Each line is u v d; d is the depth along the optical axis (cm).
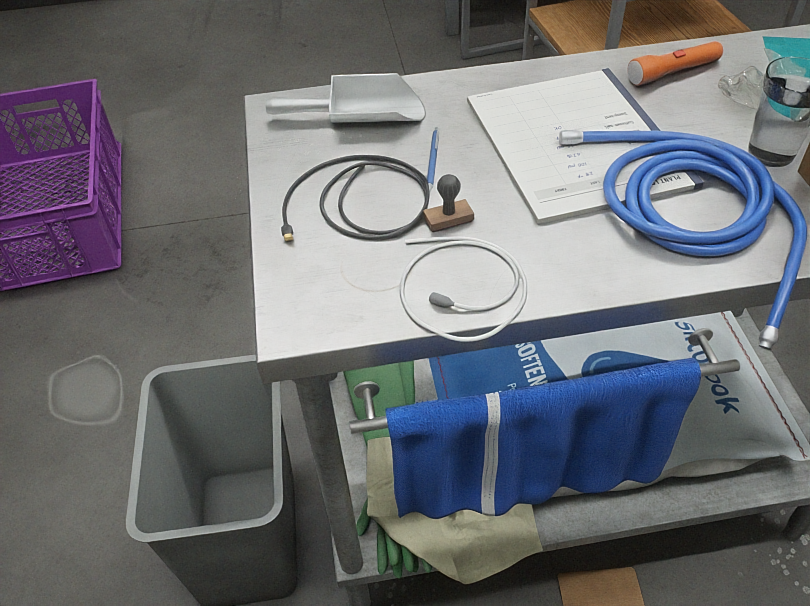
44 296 217.3
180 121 269.9
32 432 187.6
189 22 314.9
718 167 100.9
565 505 144.0
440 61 288.8
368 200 102.4
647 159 104.4
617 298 89.5
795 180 101.8
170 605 158.7
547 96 114.8
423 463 93.3
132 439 185.2
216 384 154.9
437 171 105.8
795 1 184.9
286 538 144.8
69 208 204.9
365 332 87.6
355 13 314.6
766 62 120.1
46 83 289.1
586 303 89.2
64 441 185.6
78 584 162.3
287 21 312.4
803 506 153.3
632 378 90.0
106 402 192.6
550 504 144.3
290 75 286.4
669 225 94.9
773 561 160.0
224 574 145.0
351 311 89.7
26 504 175.0
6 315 213.1
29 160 257.1
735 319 163.3
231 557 139.5
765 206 94.4
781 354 194.5
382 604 157.2
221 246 227.9
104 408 191.5
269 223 100.2
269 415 164.0
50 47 306.1
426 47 295.6
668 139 105.6
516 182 102.5
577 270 92.6
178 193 244.4
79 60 298.9
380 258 95.2
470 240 96.2
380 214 100.5
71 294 217.4
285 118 115.2
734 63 120.3
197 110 273.9
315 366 87.6
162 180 249.0
